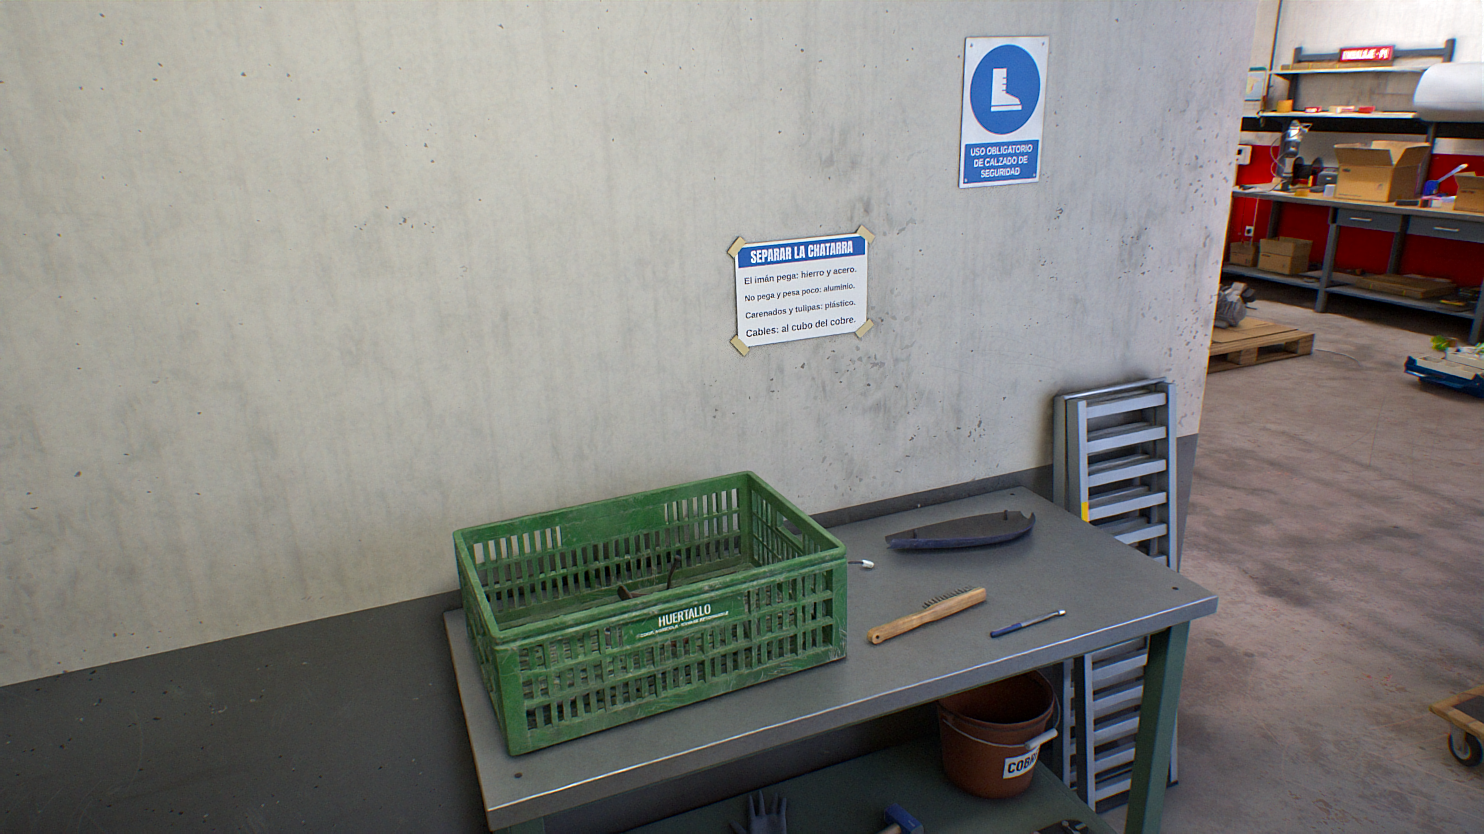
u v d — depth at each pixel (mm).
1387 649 3119
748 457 2036
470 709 1571
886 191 1970
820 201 1919
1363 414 5223
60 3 1366
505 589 1777
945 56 1928
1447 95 6654
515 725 1428
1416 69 7226
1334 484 4362
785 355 1995
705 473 2008
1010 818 2192
